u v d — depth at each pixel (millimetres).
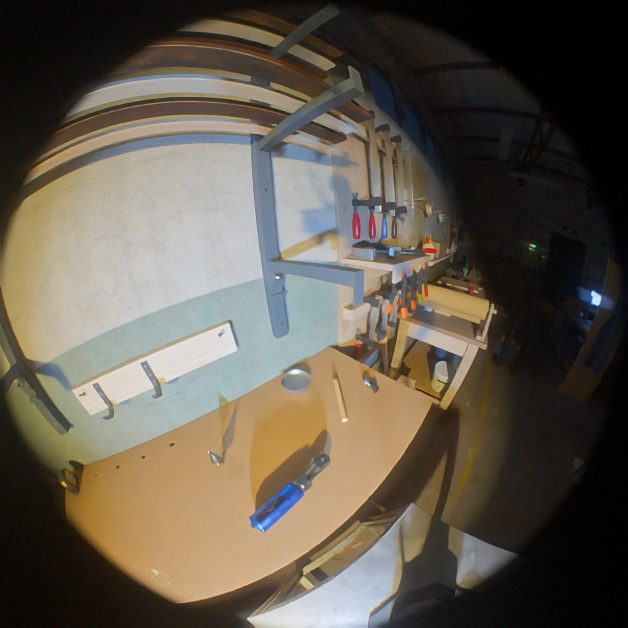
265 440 382
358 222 581
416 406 427
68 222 107
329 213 541
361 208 611
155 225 252
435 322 955
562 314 869
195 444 348
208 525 168
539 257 1799
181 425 394
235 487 263
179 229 289
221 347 414
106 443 219
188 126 160
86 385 183
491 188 2233
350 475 290
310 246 533
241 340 472
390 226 792
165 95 111
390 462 301
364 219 641
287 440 382
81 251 151
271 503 214
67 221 104
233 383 489
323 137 297
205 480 265
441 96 822
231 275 403
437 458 817
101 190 139
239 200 352
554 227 1251
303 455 344
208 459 316
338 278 277
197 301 364
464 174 2591
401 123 869
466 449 787
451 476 662
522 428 669
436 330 914
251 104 159
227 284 403
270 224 396
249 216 383
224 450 346
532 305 2307
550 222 1301
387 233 787
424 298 945
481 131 1134
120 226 200
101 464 181
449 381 1044
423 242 1148
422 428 1068
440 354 1300
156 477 232
